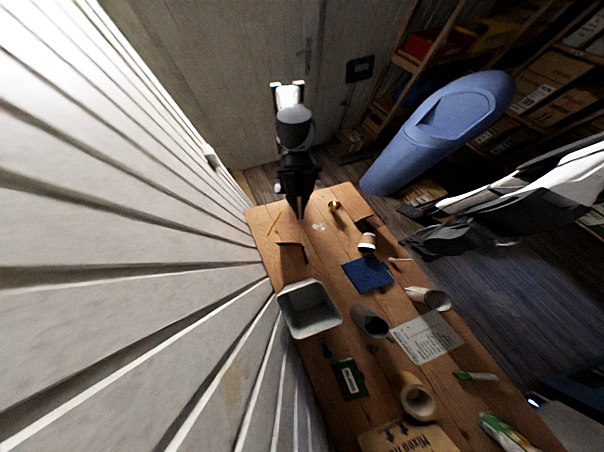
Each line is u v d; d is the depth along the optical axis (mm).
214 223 342
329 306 483
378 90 1468
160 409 104
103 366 93
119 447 81
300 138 236
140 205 169
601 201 1216
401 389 415
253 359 238
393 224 1519
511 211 211
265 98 1195
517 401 423
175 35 777
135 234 147
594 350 1068
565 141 1220
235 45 875
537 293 1220
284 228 669
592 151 225
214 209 383
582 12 972
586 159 219
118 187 154
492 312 1188
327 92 1388
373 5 948
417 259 1375
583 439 721
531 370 1047
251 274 420
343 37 1055
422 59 1096
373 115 1756
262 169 1904
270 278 590
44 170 105
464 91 735
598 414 826
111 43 269
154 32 768
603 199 1176
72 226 105
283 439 216
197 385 136
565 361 1054
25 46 132
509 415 414
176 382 121
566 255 1315
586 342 1087
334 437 417
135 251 139
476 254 1362
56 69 149
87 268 107
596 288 1209
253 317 321
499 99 705
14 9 138
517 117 1362
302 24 878
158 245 167
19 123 104
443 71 1275
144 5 674
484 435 402
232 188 762
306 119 211
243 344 231
